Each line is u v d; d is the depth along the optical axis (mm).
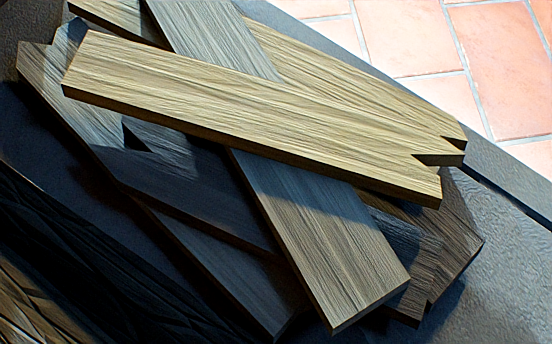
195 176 396
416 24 1697
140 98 399
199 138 409
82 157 431
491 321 384
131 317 330
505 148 1524
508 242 411
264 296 372
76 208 413
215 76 408
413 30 1687
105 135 420
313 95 403
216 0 452
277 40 448
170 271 396
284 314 367
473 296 391
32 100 453
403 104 425
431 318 384
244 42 435
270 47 445
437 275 380
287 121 393
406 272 360
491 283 396
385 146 387
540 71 1636
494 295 392
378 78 470
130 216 412
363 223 374
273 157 391
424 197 375
